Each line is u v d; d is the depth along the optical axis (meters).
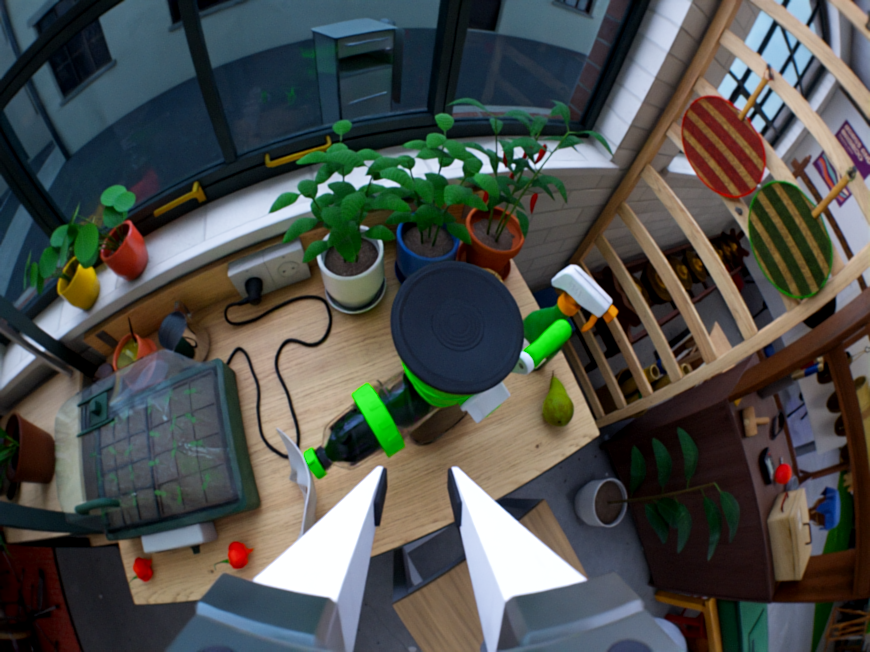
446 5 0.334
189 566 0.345
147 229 0.414
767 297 1.686
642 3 0.323
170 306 0.471
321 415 0.486
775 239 0.355
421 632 0.466
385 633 0.978
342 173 0.389
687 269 1.230
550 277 1.224
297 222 0.369
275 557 0.386
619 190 0.783
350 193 0.376
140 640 0.658
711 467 0.755
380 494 0.101
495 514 0.080
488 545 0.064
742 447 0.619
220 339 0.511
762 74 0.221
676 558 0.926
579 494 1.233
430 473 0.472
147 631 0.702
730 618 0.587
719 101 0.356
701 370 0.671
